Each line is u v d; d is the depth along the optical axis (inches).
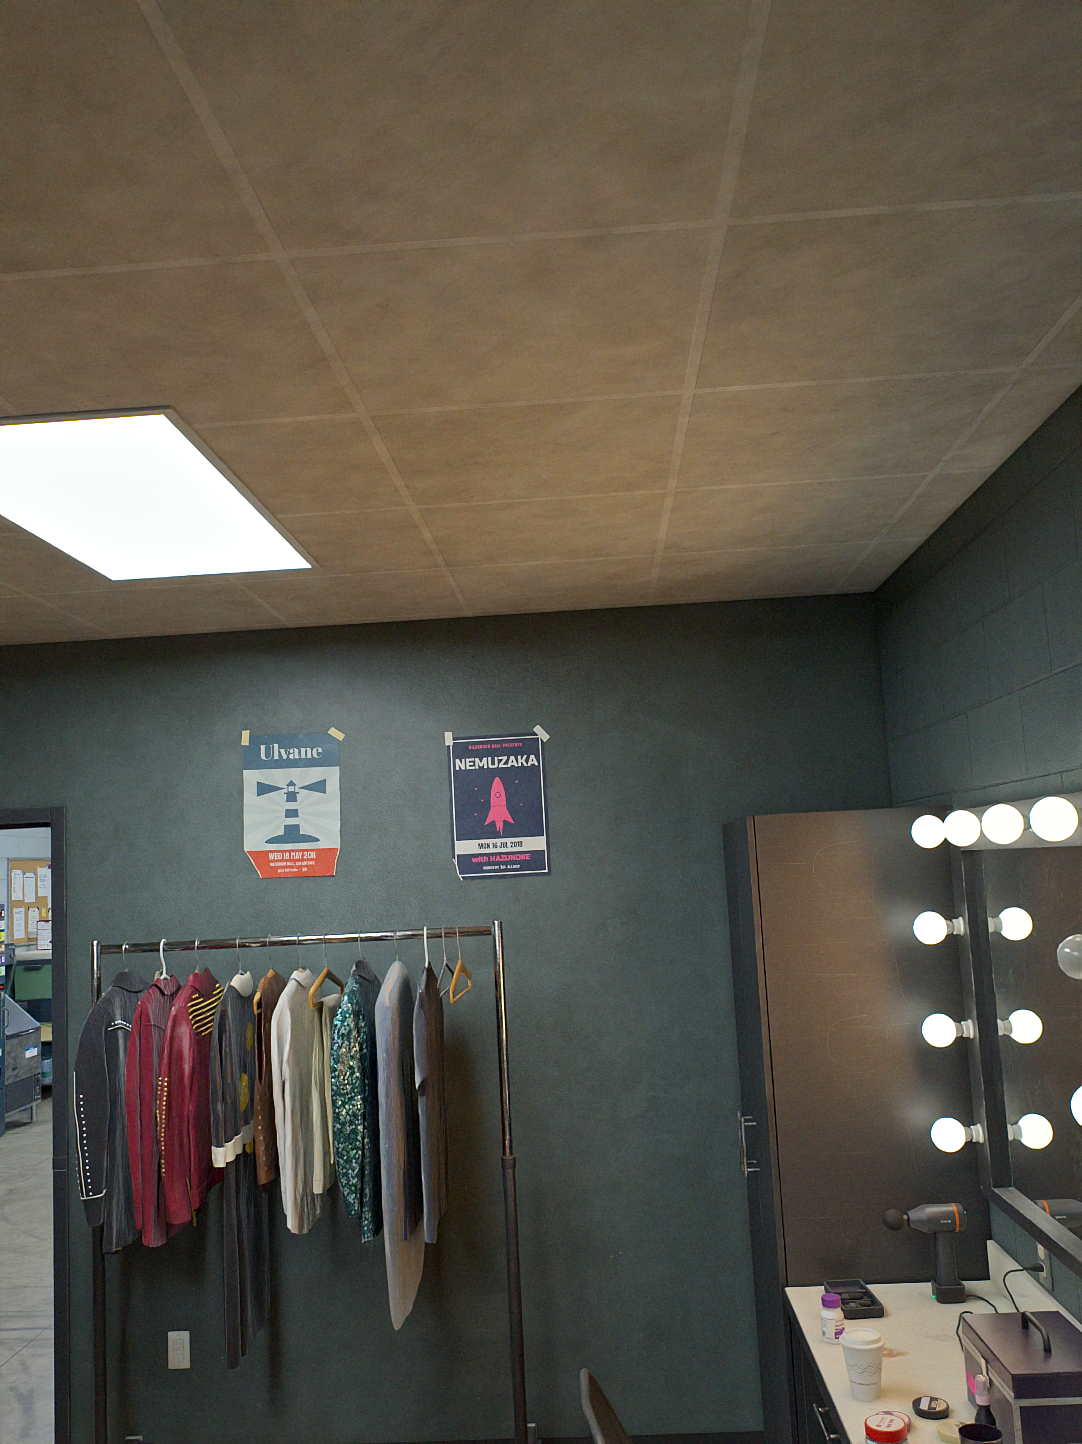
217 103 54.12
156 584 139.43
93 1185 137.25
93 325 74.75
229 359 80.60
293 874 163.19
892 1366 106.75
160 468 100.23
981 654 120.18
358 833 163.49
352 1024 138.67
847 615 163.32
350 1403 155.34
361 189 61.47
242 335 77.17
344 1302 156.78
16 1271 245.39
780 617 163.76
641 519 123.24
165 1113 137.60
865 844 132.80
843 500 120.26
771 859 133.15
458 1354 155.32
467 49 51.42
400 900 162.19
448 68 52.57
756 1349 153.50
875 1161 129.04
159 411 88.03
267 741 165.38
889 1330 114.77
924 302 77.51
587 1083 158.25
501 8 49.07
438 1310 156.05
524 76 53.36
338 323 76.19
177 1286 158.10
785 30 51.26
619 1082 158.05
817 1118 129.84
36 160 57.63
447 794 163.45
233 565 131.99
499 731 164.04
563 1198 156.79
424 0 48.40
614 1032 158.80
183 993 142.81
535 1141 157.78
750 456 105.59
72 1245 159.39
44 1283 236.93
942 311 78.95
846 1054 130.42
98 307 72.48
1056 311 79.84
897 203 65.46
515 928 160.98
